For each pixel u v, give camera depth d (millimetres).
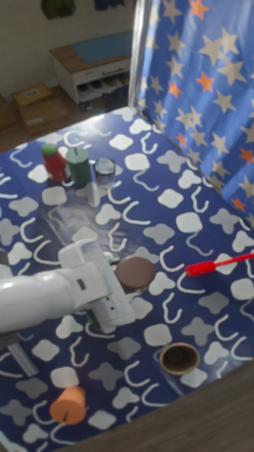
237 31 565
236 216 1094
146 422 1537
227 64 668
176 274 1012
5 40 1676
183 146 1155
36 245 1023
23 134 2165
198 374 899
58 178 1073
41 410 832
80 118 2235
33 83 2215
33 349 904
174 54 806
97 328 486
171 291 992
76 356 904
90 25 1855
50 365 889
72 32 1857
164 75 927
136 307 969
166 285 998
